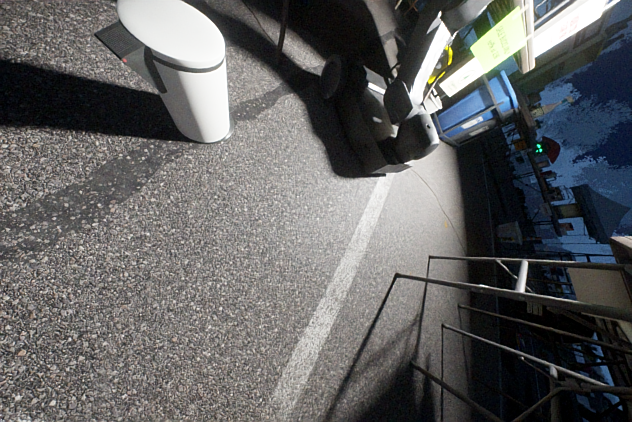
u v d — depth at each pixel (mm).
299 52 798
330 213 672
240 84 578
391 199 932
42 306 257
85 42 359
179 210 407
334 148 769
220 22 586
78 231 301
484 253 1839
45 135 298
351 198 755
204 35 264
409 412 677
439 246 1163
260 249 499
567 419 3560
